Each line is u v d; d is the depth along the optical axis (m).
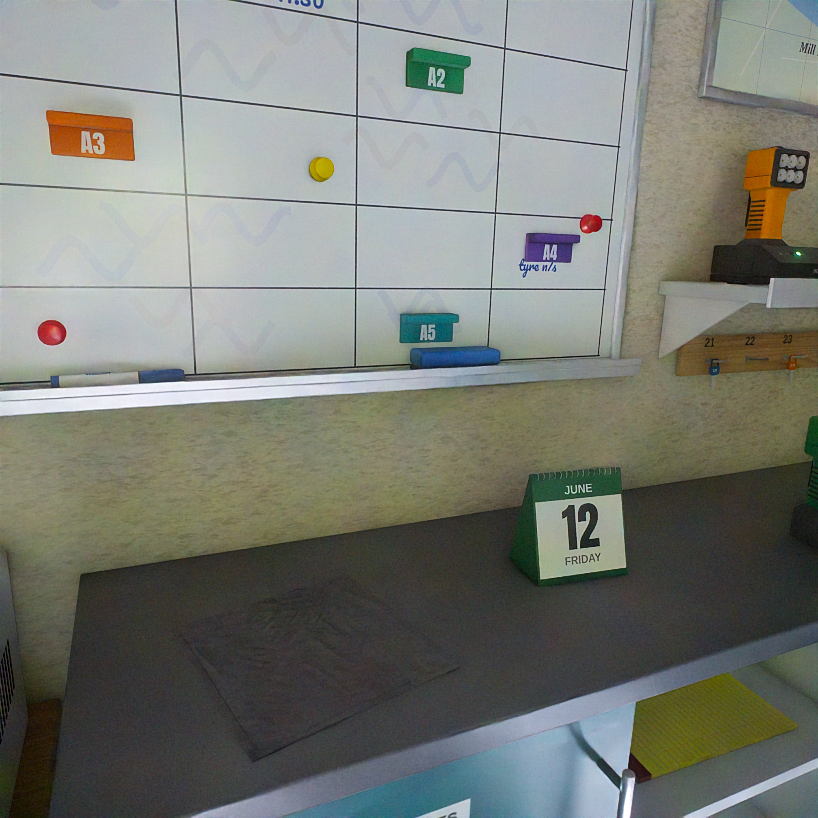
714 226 1.065
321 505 0.891
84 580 0.763
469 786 0.572
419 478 0.945
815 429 0.887
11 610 0.707
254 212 0.751
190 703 0.561
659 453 1.133
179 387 0.696
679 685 0.642
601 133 0.917
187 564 0.809
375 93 0.776
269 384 0.736
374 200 0.806
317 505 0.888
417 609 0.720
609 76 0.901
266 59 0.719
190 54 0.688
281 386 0.742
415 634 0.671
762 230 0.976
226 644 0.645
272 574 0.789
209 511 0.828
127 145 0.678
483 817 0.588
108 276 0.705
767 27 1.004
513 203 0.886
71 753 0.502
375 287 0.833
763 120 1.055
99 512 0.774
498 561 0.839
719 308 0.959
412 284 0.853
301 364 0.816
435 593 0.755
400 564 0.824
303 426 0.854
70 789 0.469
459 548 0.873
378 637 0.664
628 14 0.891
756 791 0.843
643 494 1.095
